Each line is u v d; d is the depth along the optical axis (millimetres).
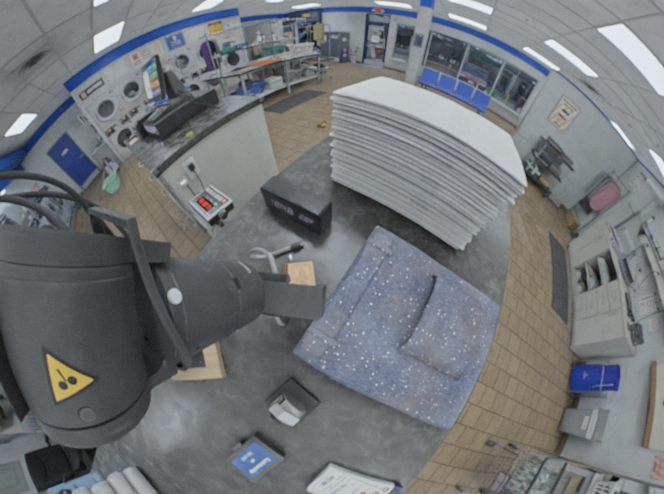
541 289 1353
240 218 406
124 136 2585
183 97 607
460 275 348
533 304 1291
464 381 226
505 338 1190
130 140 822
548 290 1339
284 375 279
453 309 246
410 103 226
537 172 1919
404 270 310
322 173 460
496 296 325
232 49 1697
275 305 145
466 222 295
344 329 273
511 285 1399
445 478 681
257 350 295
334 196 427
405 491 677
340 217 403
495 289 332
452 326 236
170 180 652
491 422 865
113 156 2357
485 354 241
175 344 56
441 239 383
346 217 403
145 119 673
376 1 2033
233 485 164
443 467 746
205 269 91
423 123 213
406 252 323
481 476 593
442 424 198
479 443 791
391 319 277
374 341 264
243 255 368
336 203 419
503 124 3581
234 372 276
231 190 1058
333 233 387
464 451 786
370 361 252
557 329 1119
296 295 143
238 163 977
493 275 346
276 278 157
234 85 4143
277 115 2637
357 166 369
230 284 104
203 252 372
